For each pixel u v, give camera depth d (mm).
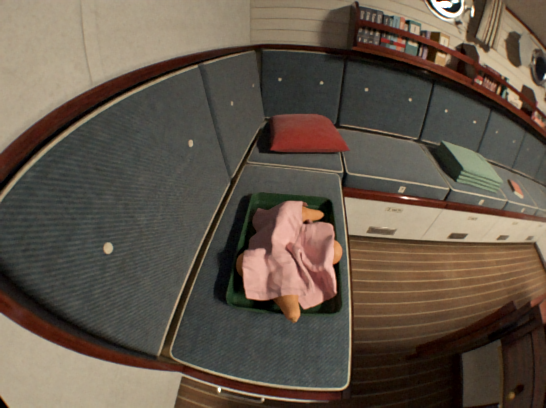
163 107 373
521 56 462
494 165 1170
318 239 509
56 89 157
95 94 195
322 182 815
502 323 210
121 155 279
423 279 934
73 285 173
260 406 523
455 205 847
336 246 484
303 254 504
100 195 240
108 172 254
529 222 797
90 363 203
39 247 128
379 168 914
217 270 523
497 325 223
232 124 757
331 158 953
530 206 739
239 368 340
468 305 758
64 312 144
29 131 103
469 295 803
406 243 1127
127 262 290
